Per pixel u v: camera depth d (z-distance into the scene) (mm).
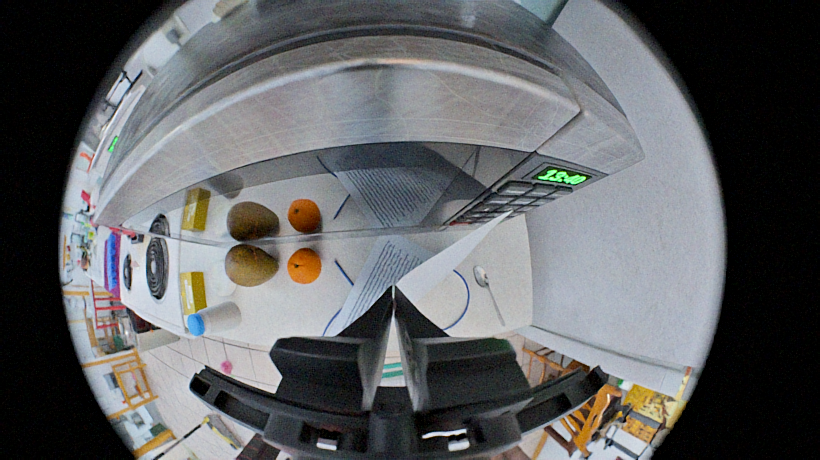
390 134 66
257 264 250
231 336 285
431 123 60
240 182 83
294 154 71
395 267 312
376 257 311
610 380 414
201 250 303
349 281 306
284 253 311
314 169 87
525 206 167
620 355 129
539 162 84
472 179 112
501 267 321
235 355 1080
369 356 57
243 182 84
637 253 127
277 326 294
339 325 299
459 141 71
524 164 88
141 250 289
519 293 316
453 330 305
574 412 491
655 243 93
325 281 308
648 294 100
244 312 294
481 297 313
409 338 68
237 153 58
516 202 153
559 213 303
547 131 56
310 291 305
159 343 742
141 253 288
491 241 326
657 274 87
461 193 137
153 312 269
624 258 153
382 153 81
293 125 53
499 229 330
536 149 74
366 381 53
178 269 293
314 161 80
